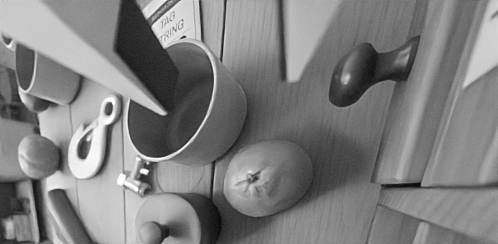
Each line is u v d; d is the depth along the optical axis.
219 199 0.209
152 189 0.267
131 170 0.286
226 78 0.135
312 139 0.153
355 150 0.139
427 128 0.076
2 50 0.901
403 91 0.096
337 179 0.147
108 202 0.335
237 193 0.155
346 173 0.144
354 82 0.099
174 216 0.190
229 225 0.207
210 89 0.194
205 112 0.202
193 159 0.175
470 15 0.066
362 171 0.138
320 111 0.147
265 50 0.162
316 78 0.145
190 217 0.178
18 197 2.307
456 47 0.069
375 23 0.124
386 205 0.114
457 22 0.068
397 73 0.094
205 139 0.149
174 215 0.189
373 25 0.125
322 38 0.140
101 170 0.332
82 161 0.339
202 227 0.175
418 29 0.093
